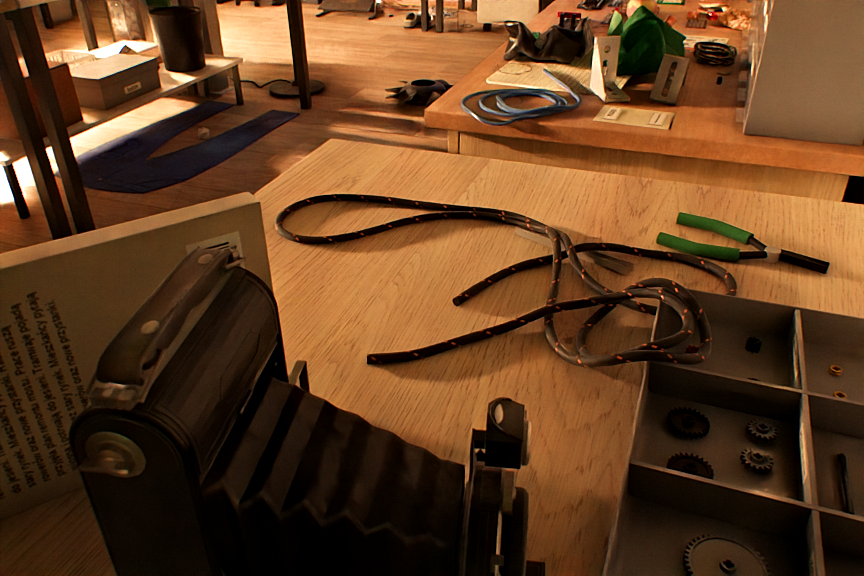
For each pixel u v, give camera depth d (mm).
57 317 381
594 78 1135
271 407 281
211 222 406
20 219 2478
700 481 393
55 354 389
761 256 646
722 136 975
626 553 384
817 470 432
